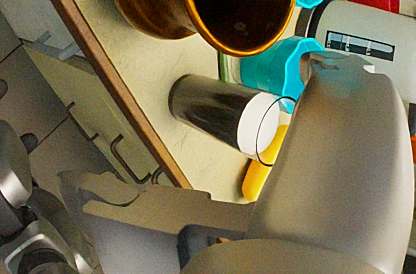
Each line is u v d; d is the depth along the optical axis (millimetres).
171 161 398
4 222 442
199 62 382
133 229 88
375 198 59
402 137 67
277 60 371
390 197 58
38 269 413
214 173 458
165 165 400
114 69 313
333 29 450
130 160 784
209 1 317
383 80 91
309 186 65
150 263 91
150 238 86
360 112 75
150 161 596
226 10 277
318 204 61
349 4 458
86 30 281
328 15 460
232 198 504
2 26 921
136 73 331
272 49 387
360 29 424
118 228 91
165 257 87
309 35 479
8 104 1021
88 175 123
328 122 76
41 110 1116
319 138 73
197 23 192
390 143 65
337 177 64
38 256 437
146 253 90
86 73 481
